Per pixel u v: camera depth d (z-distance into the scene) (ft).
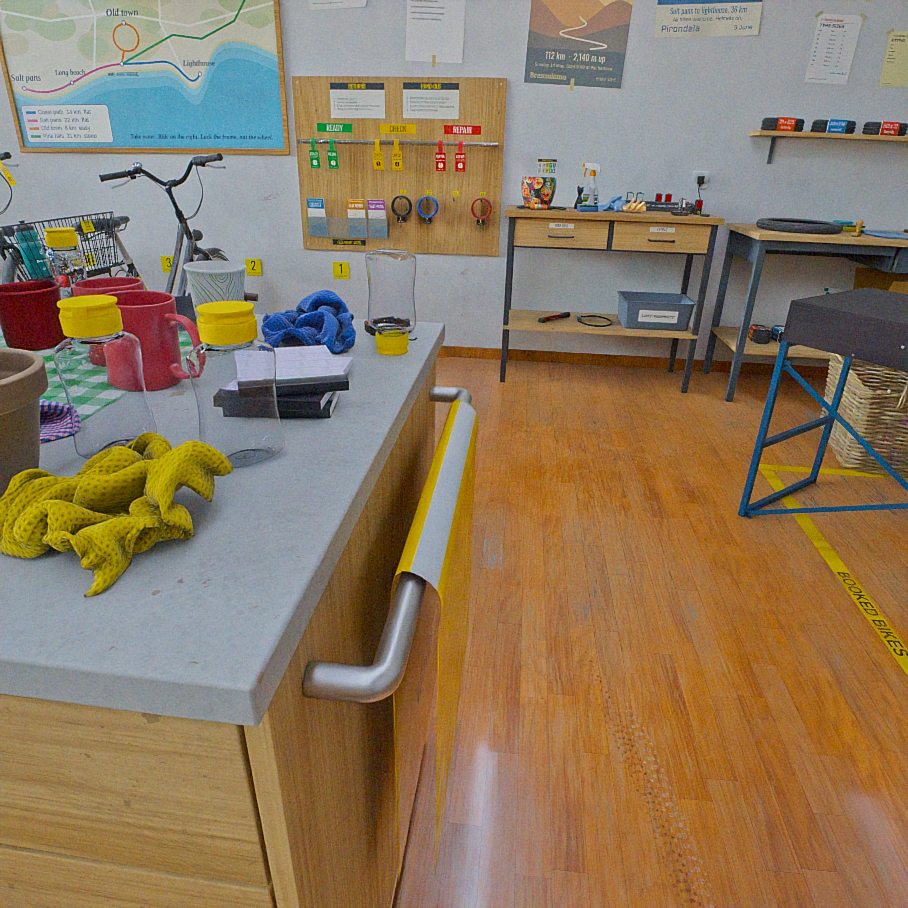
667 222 9.882
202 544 1.420
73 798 1.420
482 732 4.443
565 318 11.525
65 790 1.411
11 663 1.087
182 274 10.256
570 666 5.046
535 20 10.167
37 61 11.258
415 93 10.789
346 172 11.475
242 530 1.477
